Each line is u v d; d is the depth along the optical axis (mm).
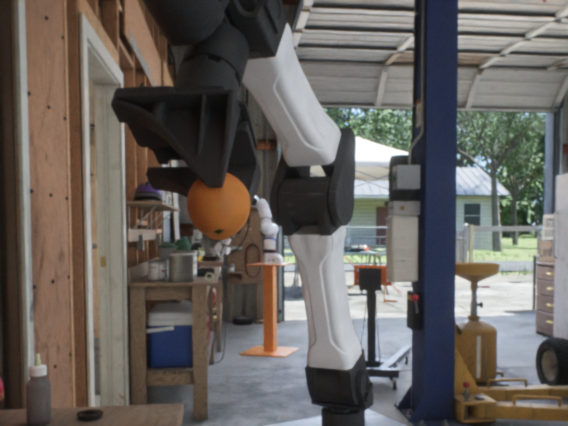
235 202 466
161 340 4013
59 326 2273
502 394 4140
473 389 3930
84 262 2736
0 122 1845
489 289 12574
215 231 472
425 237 3762
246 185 533
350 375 843
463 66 7854
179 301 6050
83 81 2673
